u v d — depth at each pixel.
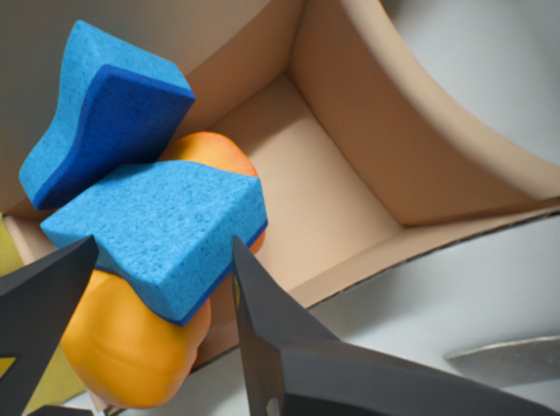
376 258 0.188
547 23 0.228
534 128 0.224
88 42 0.124
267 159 0.252
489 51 0.230
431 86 0.159
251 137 0.256
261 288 0.079
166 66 0.160
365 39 0.168
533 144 0.224
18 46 0.162
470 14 0.234
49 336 0.106
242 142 0.257
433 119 0.160
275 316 0.068
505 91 0.227
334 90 0.205
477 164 0.157
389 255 0.179
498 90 0.228
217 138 0.187
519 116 0.225
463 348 0.224
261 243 0.191
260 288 0.079
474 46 0.232
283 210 0.248
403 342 0.230
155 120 0.163
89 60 0.124
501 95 0.227
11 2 0.155
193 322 0.144
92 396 0.195
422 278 0.229
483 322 0.223
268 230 0.250
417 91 0.161
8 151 0.190
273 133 0.252
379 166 0.208
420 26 0.238
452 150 0.160
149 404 0.154
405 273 0.231
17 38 0.161
